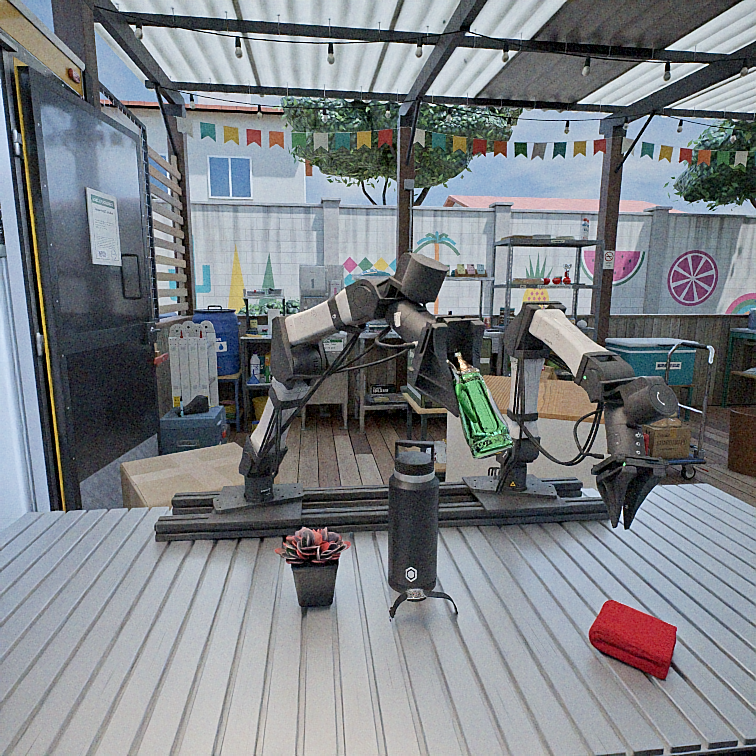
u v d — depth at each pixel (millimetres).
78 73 2350
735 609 832
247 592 868
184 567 944
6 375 1939
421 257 721
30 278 1916
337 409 4864
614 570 942
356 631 771
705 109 4921
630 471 760
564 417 1869
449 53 3161
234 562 984
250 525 1054
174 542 1037
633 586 892
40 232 1895
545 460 1922
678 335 5183
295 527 1070
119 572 927
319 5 2989
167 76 3954
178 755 565
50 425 2047
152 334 2732
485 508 1104
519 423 1100
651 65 3832
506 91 4492
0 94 1757
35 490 2012
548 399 2130
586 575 939
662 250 9734
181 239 4390
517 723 609
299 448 3915
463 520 1109
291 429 4408
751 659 717
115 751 570
